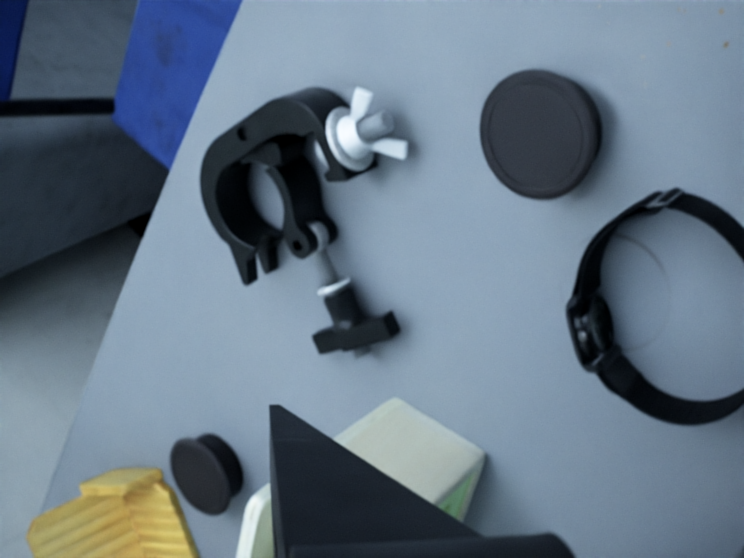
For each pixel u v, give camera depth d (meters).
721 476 0.438
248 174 0.569
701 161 0.403
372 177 0.514
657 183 0.418
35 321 1.420
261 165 0.560
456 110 0.471
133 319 0.679
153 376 0.684
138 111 1.034
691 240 0.416
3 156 1.160
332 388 0.577
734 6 0.375
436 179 0.490
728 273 0.409
